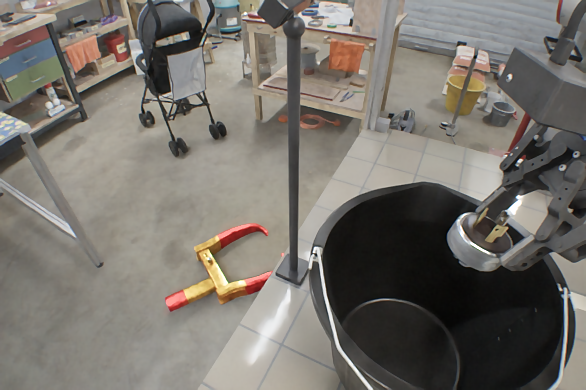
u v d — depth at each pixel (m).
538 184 0.295
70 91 2.971
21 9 2.595
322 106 2.460
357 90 2.573
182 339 1.475
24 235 1.908
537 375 0.319
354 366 0.332
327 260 0.470
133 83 3.416
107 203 2.109
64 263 1.765
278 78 2.691
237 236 1.875
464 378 0.540
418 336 0.611
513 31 3.480
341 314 0.623
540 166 0.276
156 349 1.438
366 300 0.661
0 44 2.034
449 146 1.083
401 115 2.895
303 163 2.403
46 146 2.599
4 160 2.474
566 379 0.550
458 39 3.803
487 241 0.298
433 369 0.566
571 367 0.566
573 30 0.195
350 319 0.637
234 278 1.707
